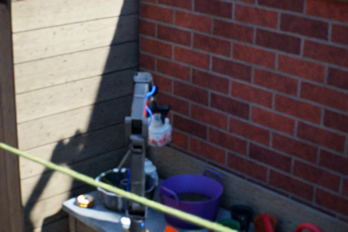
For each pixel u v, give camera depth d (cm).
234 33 255.9
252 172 263.8
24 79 261.0
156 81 296.4
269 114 251.1
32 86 264.6
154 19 288.9
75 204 276.8
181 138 291.6
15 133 266.8
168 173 298.2
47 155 278.4
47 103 271.9
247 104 258.5
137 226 249.2
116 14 286.2
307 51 231.9
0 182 287.1
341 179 231.9
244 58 254.7
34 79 264.5
